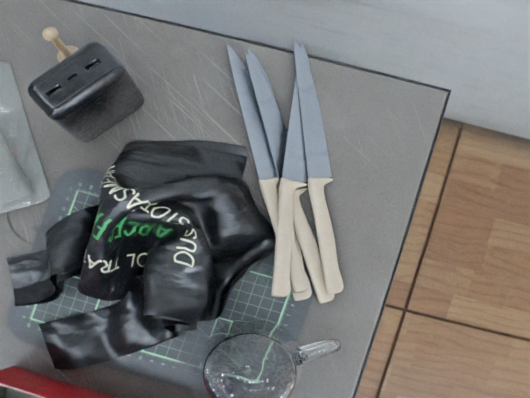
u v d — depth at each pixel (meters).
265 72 0.874
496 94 1.553
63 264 0.814
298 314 0.852
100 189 0.862
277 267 0.828
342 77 0.873
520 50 1.283
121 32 0.878
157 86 0.873
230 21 1.519
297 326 0.851
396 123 0.870
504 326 1.797
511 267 1.806
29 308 0.853
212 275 0.812
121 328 0.839
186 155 0.852
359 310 0.855
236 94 0.872
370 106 0.871
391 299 1.802
